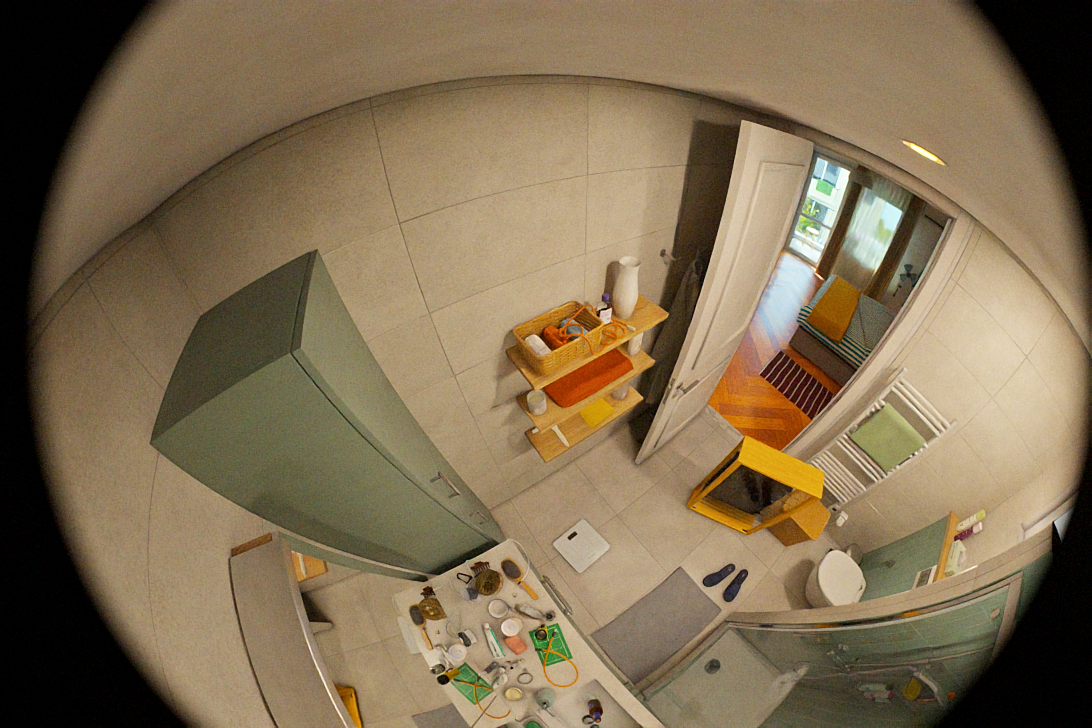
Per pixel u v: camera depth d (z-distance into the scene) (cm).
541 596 102.7
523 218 87.7
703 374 180.6
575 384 139.3
